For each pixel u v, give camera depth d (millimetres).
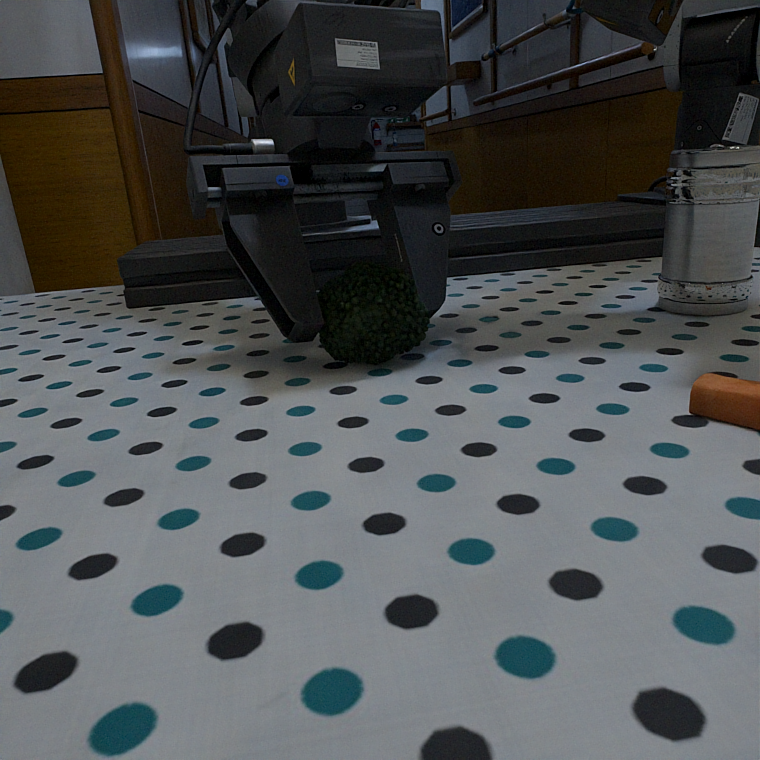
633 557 170
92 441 270
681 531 180
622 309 417
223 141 2376
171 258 518
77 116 982
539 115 2165
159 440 266
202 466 240
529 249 570
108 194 1023
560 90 1978
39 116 976
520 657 140
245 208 330
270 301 345
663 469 214
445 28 3213
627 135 1613
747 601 152
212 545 190
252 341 405
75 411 306
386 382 315
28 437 279
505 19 2387
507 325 399
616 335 363
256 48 353
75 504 219
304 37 272
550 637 145
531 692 131
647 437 238
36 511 216
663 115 1449
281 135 348
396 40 287
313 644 148
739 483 202
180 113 1499
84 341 434
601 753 117
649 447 230
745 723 121
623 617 149
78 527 204
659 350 333
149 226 1044
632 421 252
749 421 237
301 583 170
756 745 116
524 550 177
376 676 138
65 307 553
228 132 2606
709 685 129
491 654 141
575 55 1825
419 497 208
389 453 240
